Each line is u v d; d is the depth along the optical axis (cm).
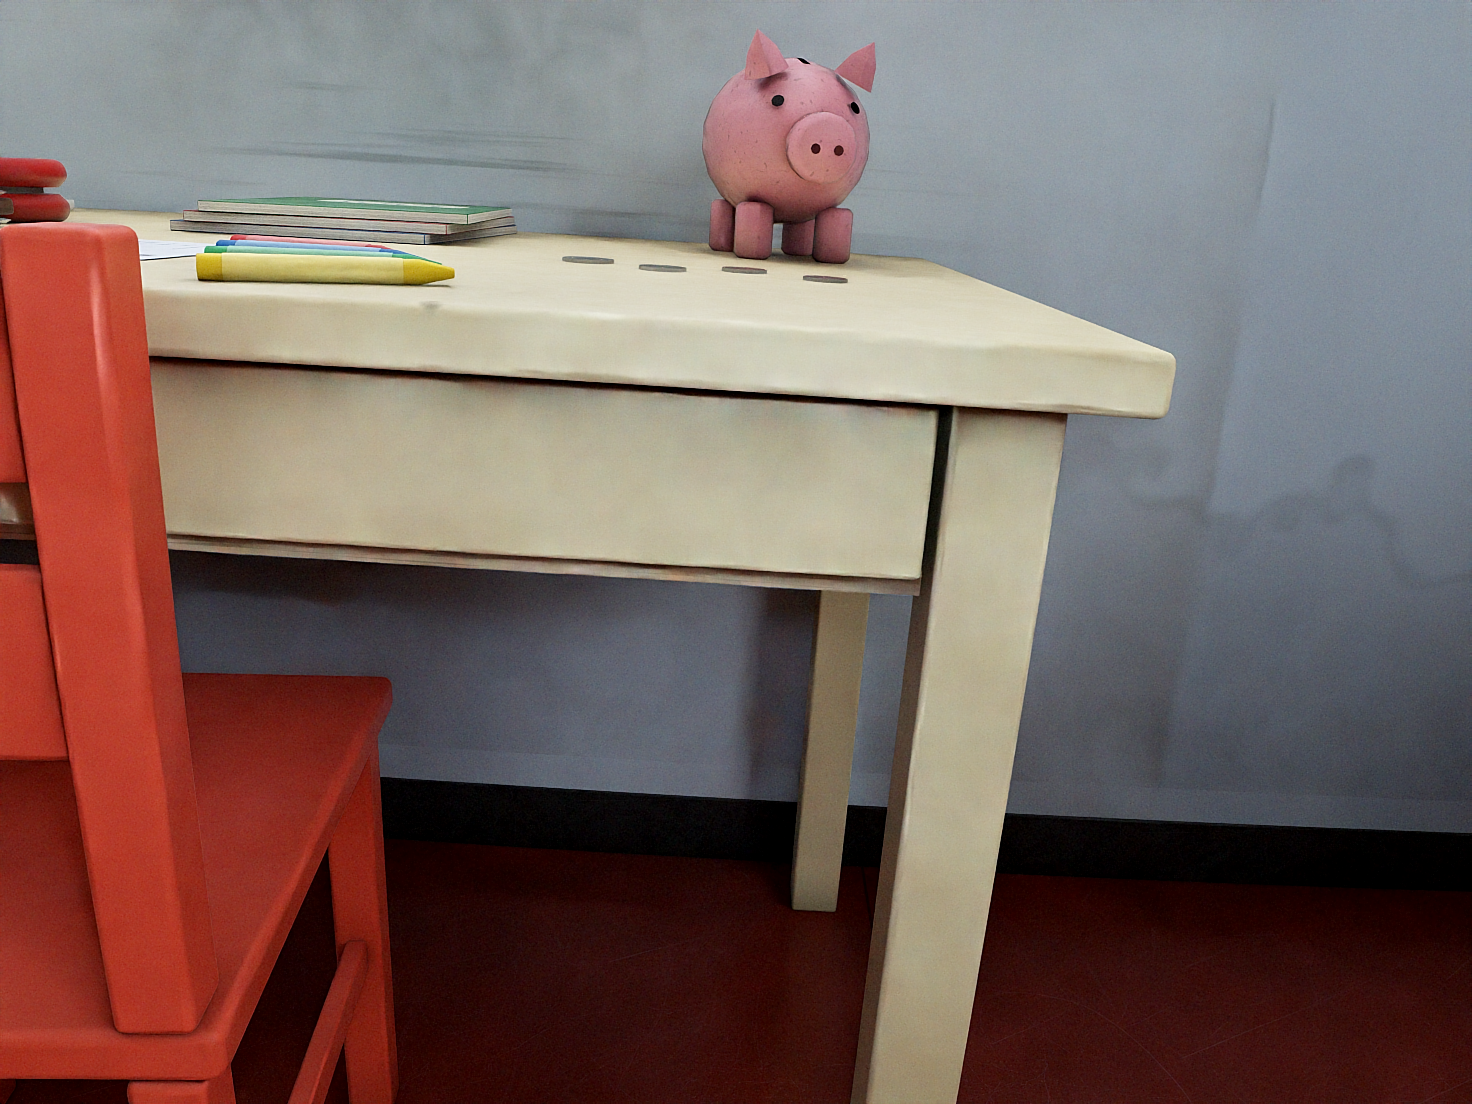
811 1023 82.0
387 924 68.4
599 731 98.1
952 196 83.9
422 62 80.8
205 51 80.4
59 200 61.7
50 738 33.4
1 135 82.1
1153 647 95.7
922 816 41.7
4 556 92.8
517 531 38.3
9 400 30.1
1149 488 91.2
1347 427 89.6
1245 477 90.9
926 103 81.8
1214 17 79.9
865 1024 47.8
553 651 95.7
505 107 81.8
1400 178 83.4
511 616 94.6
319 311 33.3
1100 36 80.3
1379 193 83.8
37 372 29.2
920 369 33.9
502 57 80.7
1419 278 85.8
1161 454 90.3
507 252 58.4
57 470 30.1
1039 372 33.9
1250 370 88.1
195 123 82.0
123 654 32.0
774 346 33.7
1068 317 43.3
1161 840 101.3
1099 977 89.0
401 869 96.8
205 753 54.5
